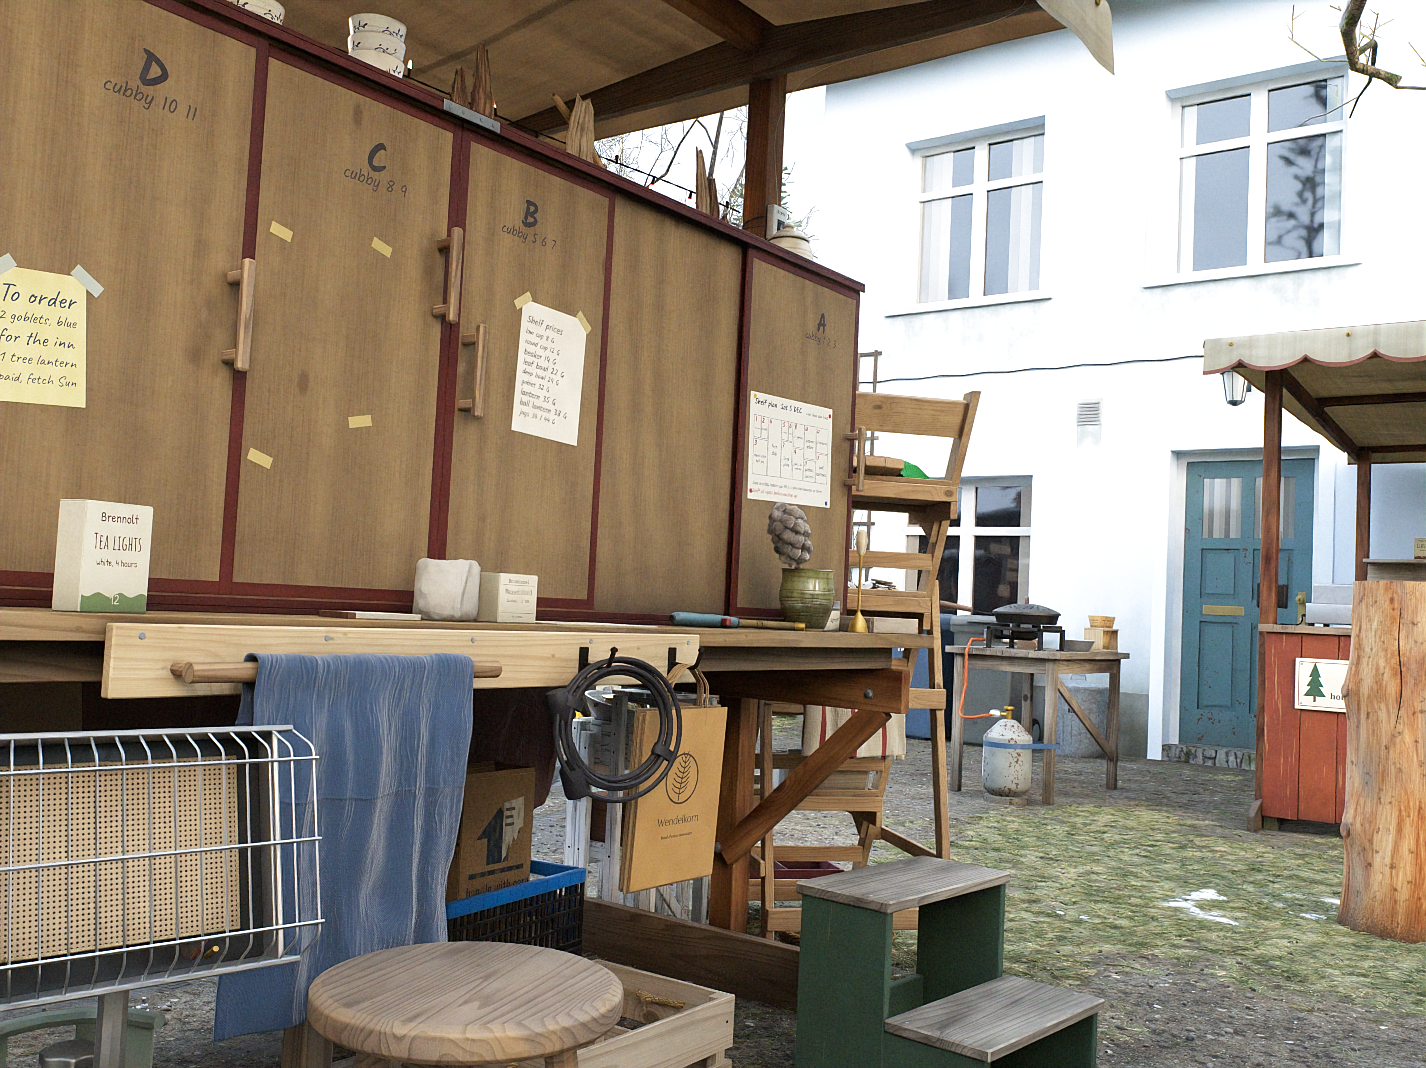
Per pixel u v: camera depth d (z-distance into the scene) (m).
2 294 1.406
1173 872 4.557
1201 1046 2.665
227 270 1.622
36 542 1.437
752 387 2.520
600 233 2.181
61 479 1.459
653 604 2.308
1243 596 8.348
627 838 1.901
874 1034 2.134
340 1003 1.238
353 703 1.442
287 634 1.458
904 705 2.668
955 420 3.024
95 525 1.317
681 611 2.371
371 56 1.922
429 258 1.888
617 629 1.932
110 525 1.333
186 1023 2.505
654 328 2.306
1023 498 9.351
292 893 1.365
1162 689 8.462
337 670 1.423
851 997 2.169
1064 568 8.937
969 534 9.557
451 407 1.921
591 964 1.412
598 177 2.149
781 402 2.598
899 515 9.926
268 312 1.676
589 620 2.135
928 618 3.148
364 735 1.440
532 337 2.054
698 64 3.125
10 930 0.881
